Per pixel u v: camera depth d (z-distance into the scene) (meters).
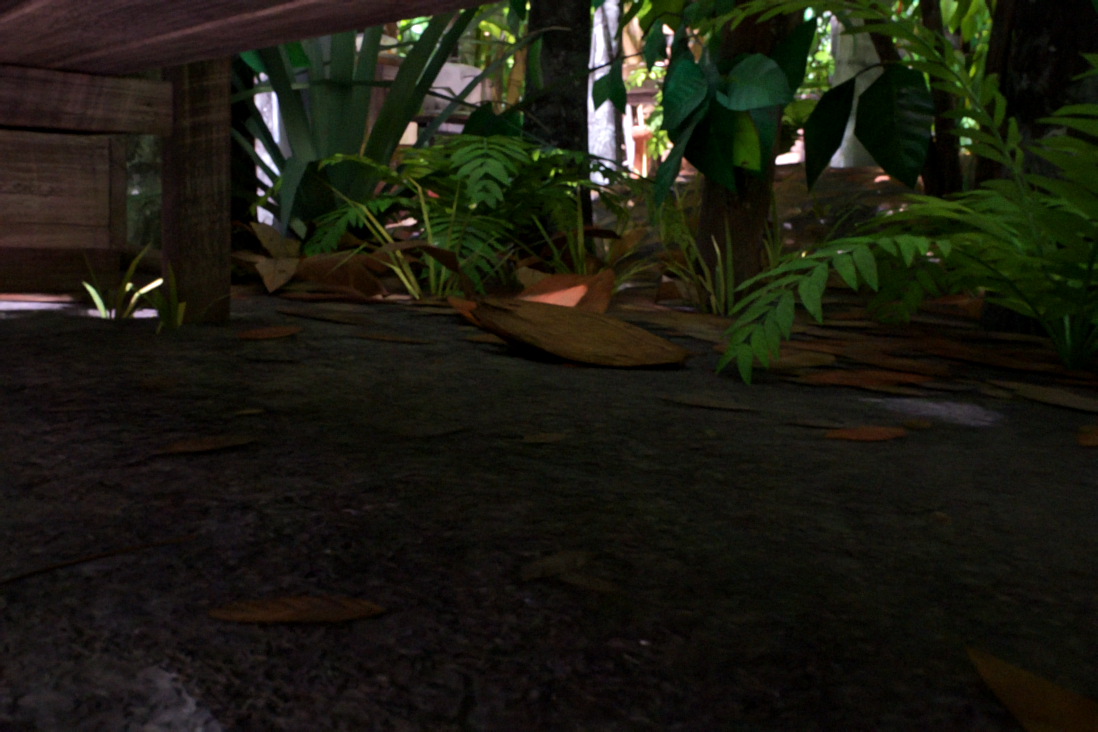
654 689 0.300
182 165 1.000
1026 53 1.304
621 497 0.493
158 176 1.862
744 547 0.430
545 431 0.625
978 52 4.001
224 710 0.276
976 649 0.337
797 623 0.354
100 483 0.475
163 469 0.502
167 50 0.764
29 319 0.993
